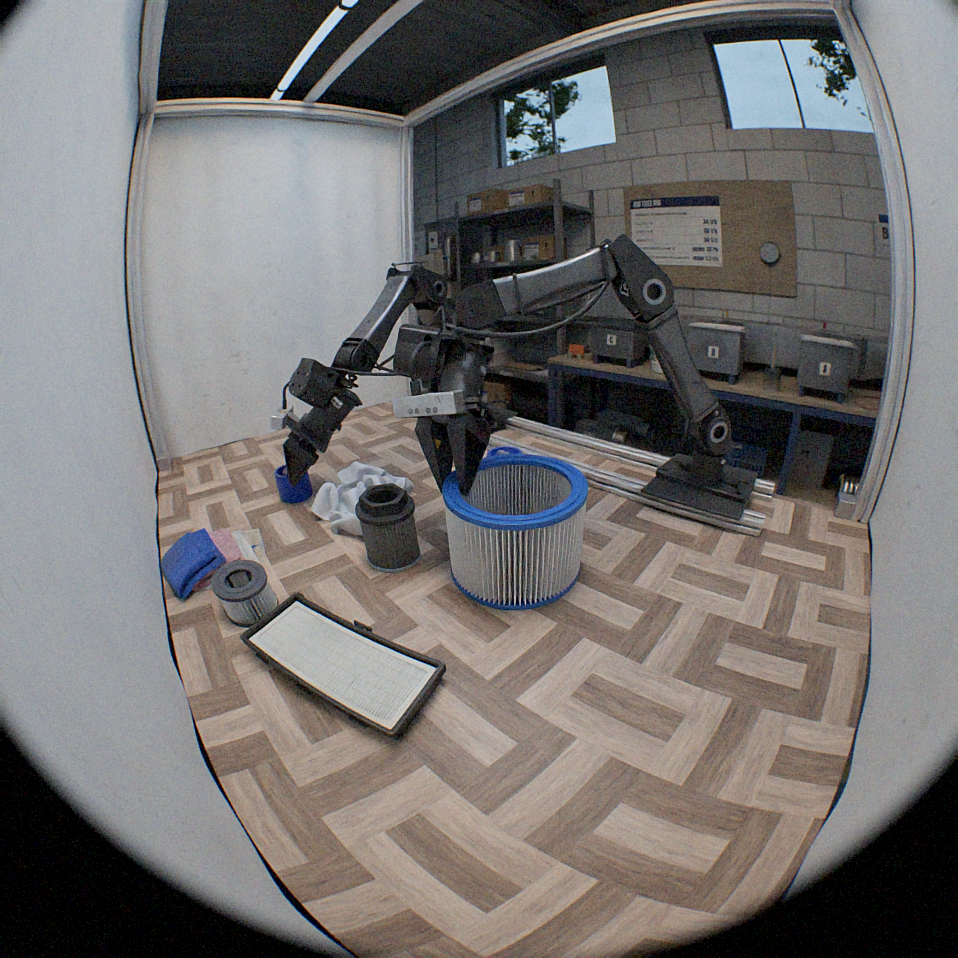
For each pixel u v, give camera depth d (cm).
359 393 126.5
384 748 23.3
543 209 246.5
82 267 29.4
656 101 199.5
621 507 65.7
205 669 27.2
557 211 227.9
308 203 102.8
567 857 11.3
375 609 43.3
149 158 63.5
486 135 308.4
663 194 215.9
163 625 30.3
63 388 21.8
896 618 18.6
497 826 15.3
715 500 57.5
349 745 23.0
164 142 65.4
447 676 33.3
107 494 29.2
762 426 200.3
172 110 60.9
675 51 175.4
